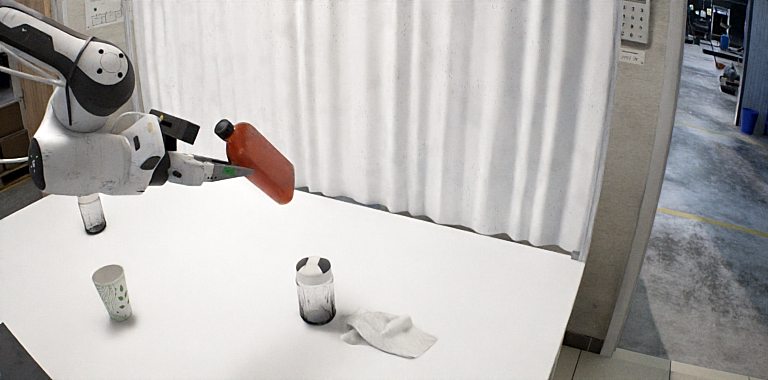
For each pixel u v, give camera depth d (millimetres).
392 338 914
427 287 1085
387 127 1346
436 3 1140
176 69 1669
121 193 626
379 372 846
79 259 1148
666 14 1406
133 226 1327
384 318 962
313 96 1417
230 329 941
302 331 945
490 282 1100
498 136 1185
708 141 4981
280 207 1448
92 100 519
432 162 1319
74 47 501
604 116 1012
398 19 1188
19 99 2500
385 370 850
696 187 3737
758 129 5589
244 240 1268
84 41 515
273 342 912
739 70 11944
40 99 2343
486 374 837
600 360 1989
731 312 2189
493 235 2076
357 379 829
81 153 549
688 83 8485
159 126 623
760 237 2910
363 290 1075
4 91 9155
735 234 2969
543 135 1143
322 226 1342
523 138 1166
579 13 991
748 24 5132
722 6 20727
